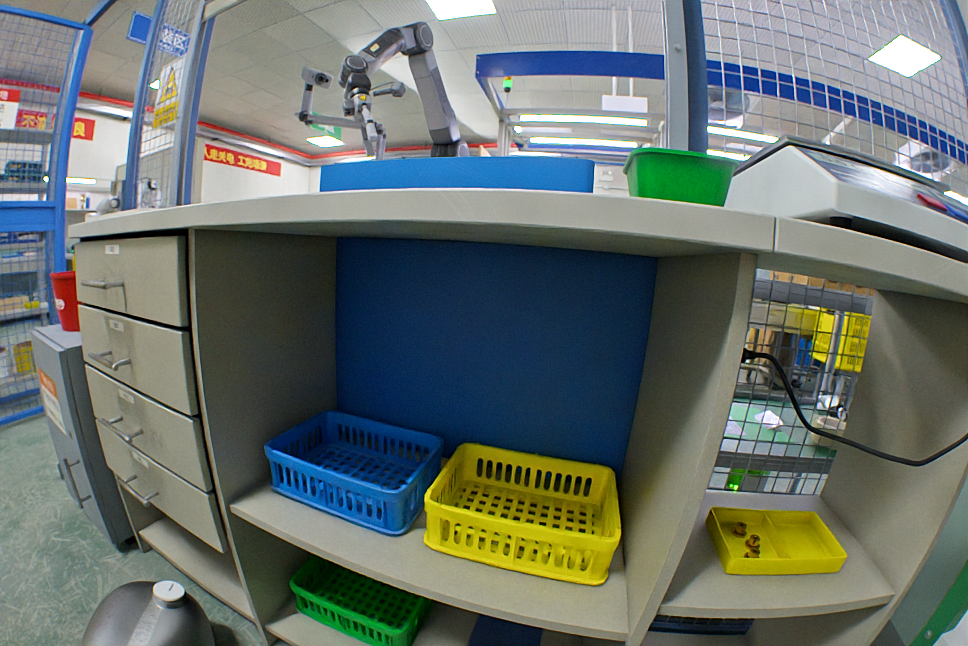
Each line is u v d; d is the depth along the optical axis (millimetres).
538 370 687
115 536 691
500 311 691
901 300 355
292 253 648
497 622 678
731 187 424
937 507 213
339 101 5062
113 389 576
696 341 359
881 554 290
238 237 523
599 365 651
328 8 2714
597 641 492
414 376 767
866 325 1281
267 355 615
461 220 300
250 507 537
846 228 216
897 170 237
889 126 1222
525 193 281
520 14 2806
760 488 766
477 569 470
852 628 279
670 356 457
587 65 1762
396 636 568
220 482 518
